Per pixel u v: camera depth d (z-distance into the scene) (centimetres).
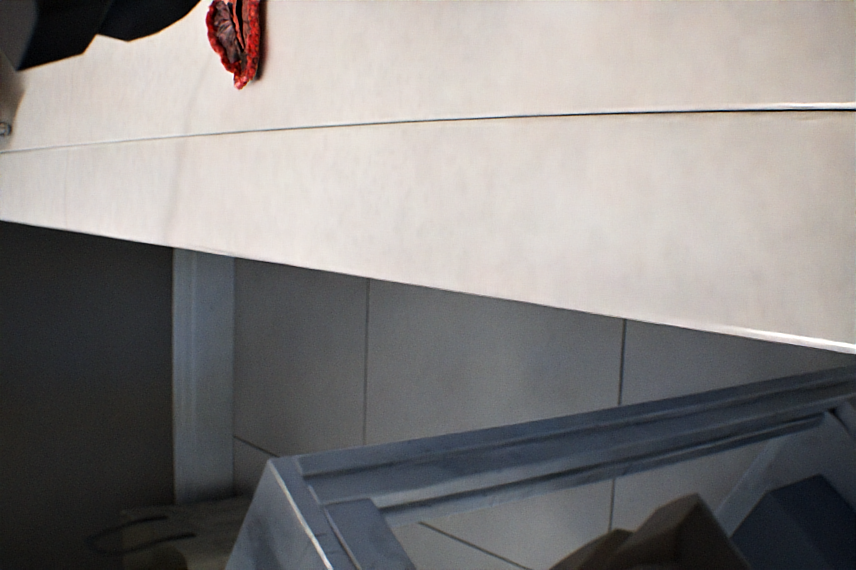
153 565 211.5
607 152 16.7
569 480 73.3
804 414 91.2
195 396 221.5
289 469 59.9
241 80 25.8
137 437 215.8
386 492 61.5
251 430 221.1
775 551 88.5
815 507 90.1
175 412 220.0
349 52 22.7
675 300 15.7
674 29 15.4
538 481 71.3
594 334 140.2
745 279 14.6
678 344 128.5
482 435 69.3
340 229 23.2
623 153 16.4
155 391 217.4
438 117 20.3
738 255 14.7
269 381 213.6
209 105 28.4
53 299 201.3
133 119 33.0
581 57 17.1
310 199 24.2
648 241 16.1
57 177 39.9
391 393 178.8
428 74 20.4
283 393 209.1
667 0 15.5
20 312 197.2
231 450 228.3
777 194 14.1
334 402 193.6
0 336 195.1
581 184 17.2
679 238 15.6
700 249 15.3
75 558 209.0
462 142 19.7
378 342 181.3
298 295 202.7
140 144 32.6
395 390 177.8
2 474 197.6
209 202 28.5
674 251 15.7
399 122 21.6
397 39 21.2
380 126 21.9
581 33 17.0
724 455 123.0
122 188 34.0
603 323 138.8
